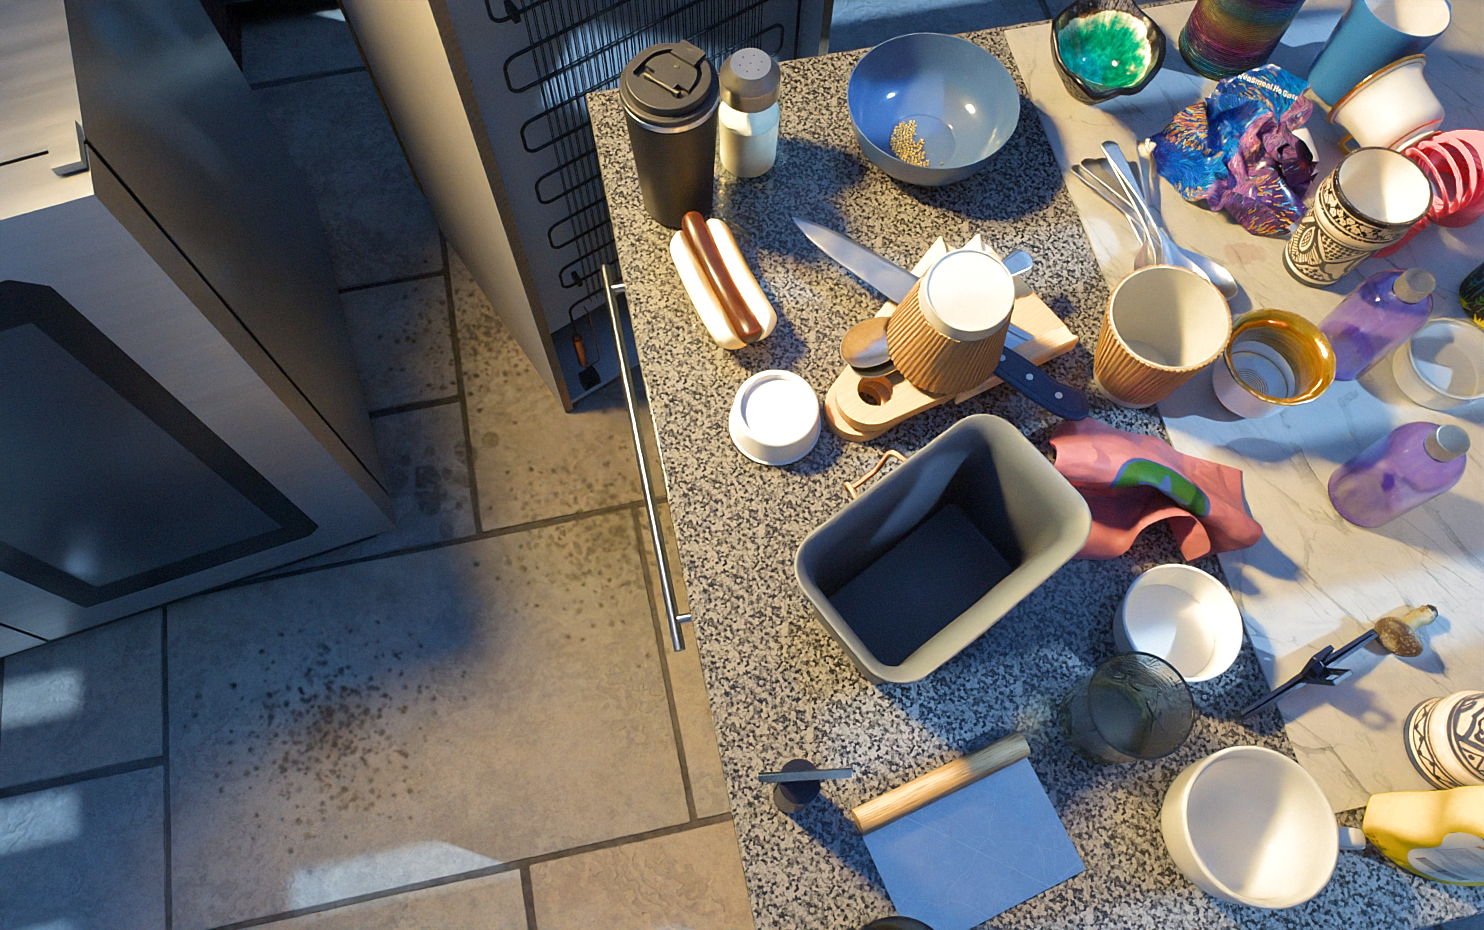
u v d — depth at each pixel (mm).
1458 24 1147
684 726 1759
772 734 856
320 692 1776
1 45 996
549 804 1711
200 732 1749
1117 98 1104
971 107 1079
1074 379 981
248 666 1792
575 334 1806
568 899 1655
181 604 1832
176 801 1707
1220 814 827
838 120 1094
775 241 1037
